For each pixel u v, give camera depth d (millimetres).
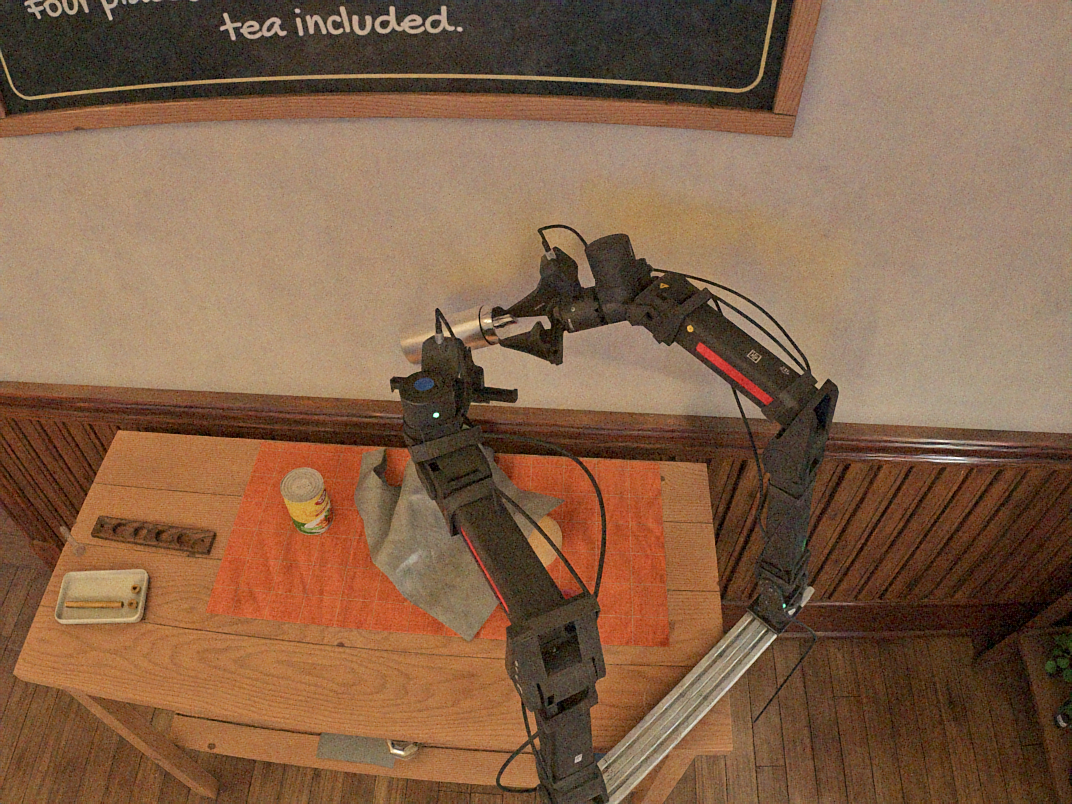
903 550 1788
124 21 921
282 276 1272
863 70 942
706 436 1477
